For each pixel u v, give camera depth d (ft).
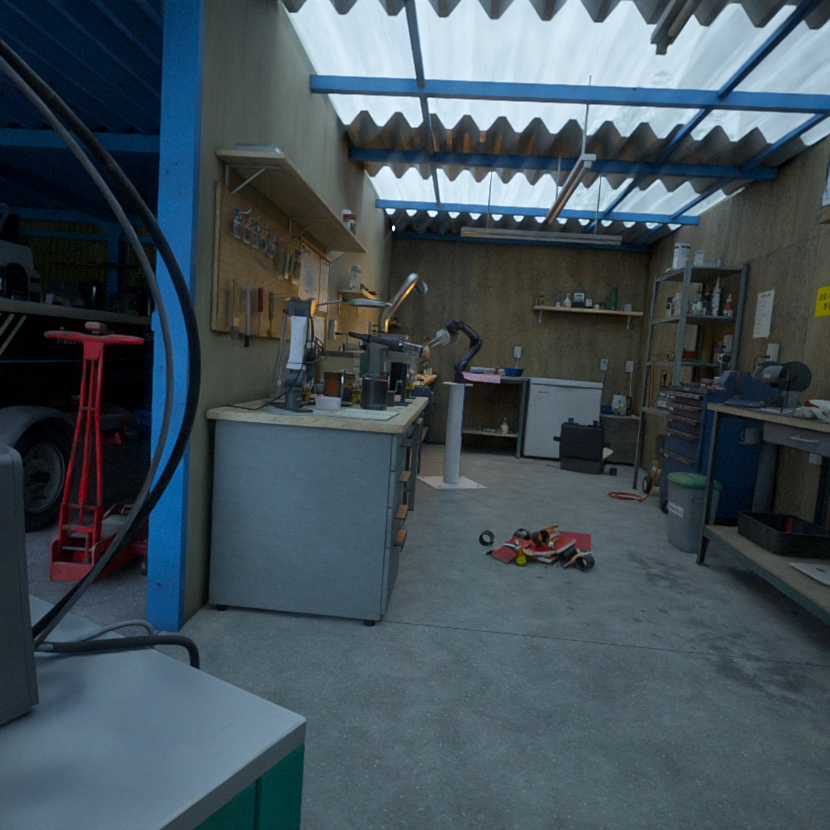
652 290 21.247
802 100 9.649
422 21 8.907
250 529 7.168
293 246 9.744
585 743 5.247
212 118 6.613
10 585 1.114
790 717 5.888
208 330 6.941
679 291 18.541
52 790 0.950
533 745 5.168
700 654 7.095
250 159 6.804
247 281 7.830
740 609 8.584
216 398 7.323
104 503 11.685
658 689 6.237
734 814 4.517
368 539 7.068
